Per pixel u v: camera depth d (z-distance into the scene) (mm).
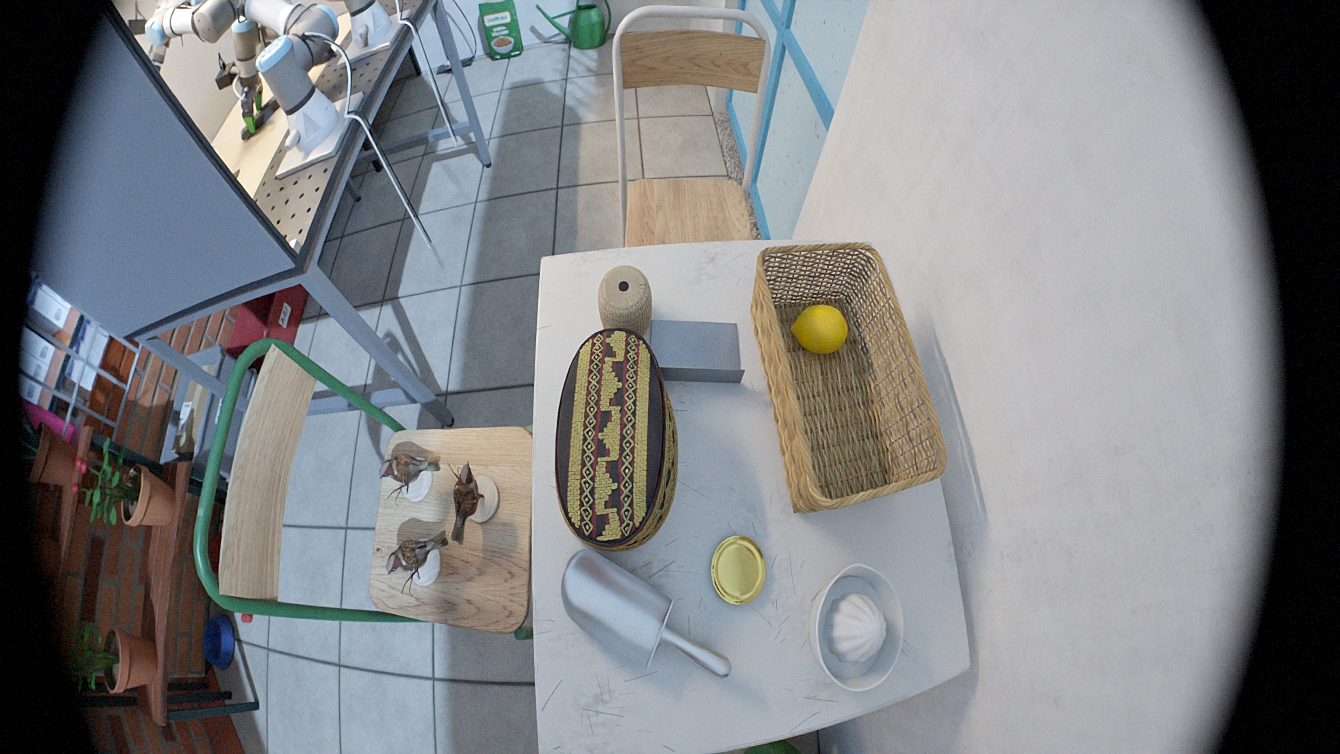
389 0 975
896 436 480
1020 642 347
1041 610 321
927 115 467
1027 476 357
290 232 593
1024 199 328
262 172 678
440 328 1408
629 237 961
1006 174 347
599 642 430
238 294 588
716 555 454
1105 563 242
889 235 616
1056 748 263
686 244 619
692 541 469
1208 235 128
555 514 479
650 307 522
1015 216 345
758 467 500
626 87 845
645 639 426
